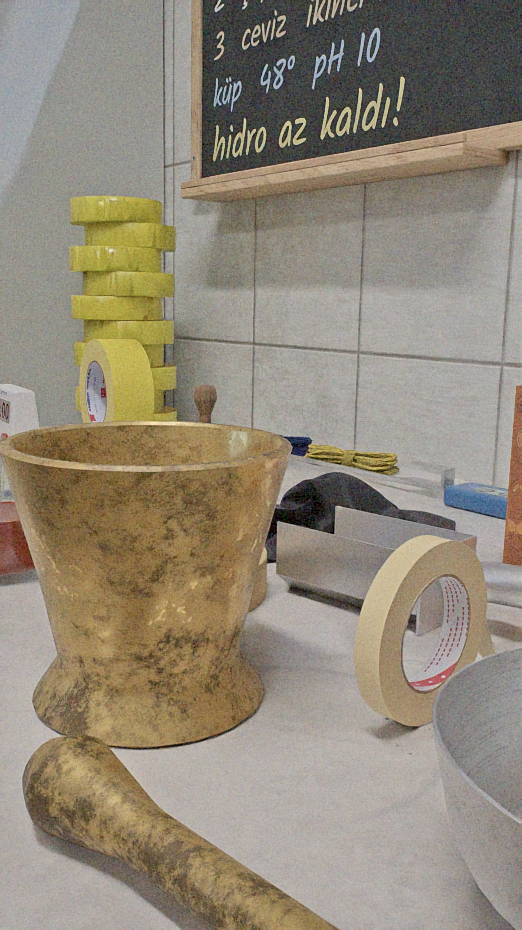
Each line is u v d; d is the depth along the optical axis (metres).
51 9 1.122
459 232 0.858
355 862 0.272
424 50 0.854
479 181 0.832
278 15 1.018
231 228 1.154
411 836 0.286
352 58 0.931
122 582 0.326
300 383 1.074
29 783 0.274
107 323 1.066
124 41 1.192
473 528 0.686
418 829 0.290
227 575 0.341
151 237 1.064
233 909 0.221
